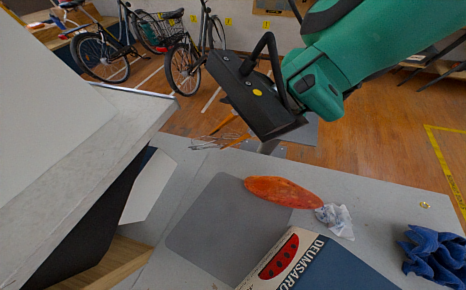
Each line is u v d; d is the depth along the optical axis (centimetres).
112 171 15.3
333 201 39.1
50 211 12.8
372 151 144.1
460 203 116.5
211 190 40.7
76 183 14.2
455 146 146.6
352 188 41.0
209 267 31.5
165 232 35.4
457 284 27.5
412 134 155.4
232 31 226.0
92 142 16.9
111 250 27.0
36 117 12.7
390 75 217.0
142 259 29.6
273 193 32.3
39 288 14.9
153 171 33.9
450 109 176.0
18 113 11.7
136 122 18.6
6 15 9.6
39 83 12.1
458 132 156.4
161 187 40.0
